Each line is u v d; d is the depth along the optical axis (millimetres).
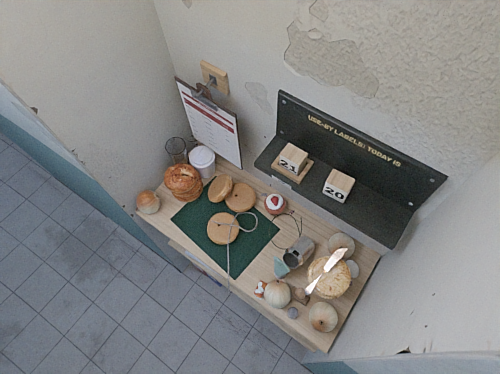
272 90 854
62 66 758
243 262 1190
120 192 1156
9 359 1904
